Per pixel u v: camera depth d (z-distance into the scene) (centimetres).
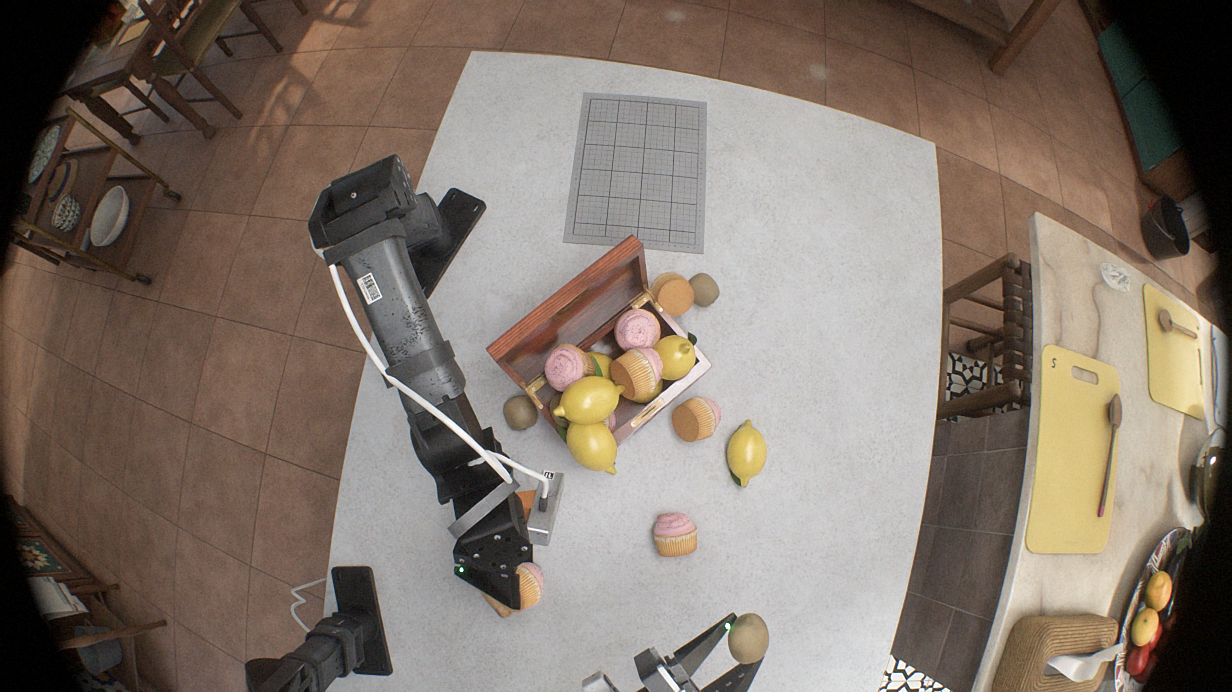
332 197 49.3
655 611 79.8
